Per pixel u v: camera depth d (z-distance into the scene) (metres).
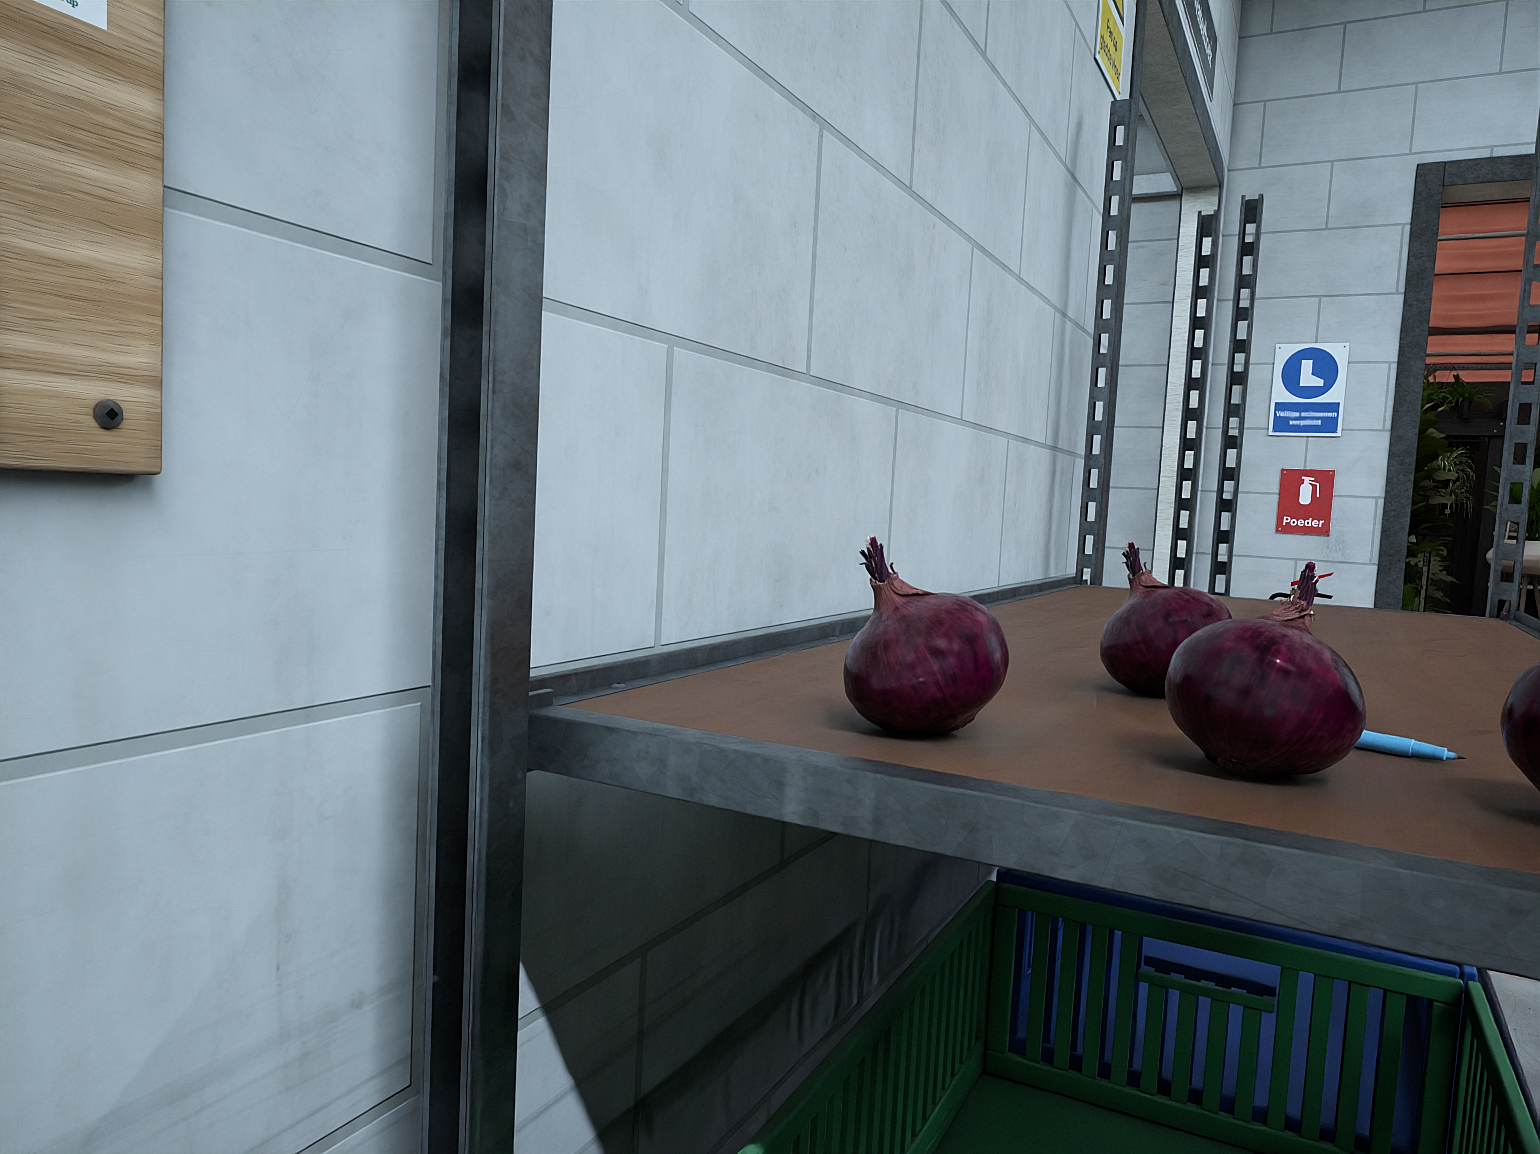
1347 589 3.227
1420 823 0.382
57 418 0.346
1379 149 3.136
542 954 0.613
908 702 0.458
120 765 0.386
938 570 1.178
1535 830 0.380
